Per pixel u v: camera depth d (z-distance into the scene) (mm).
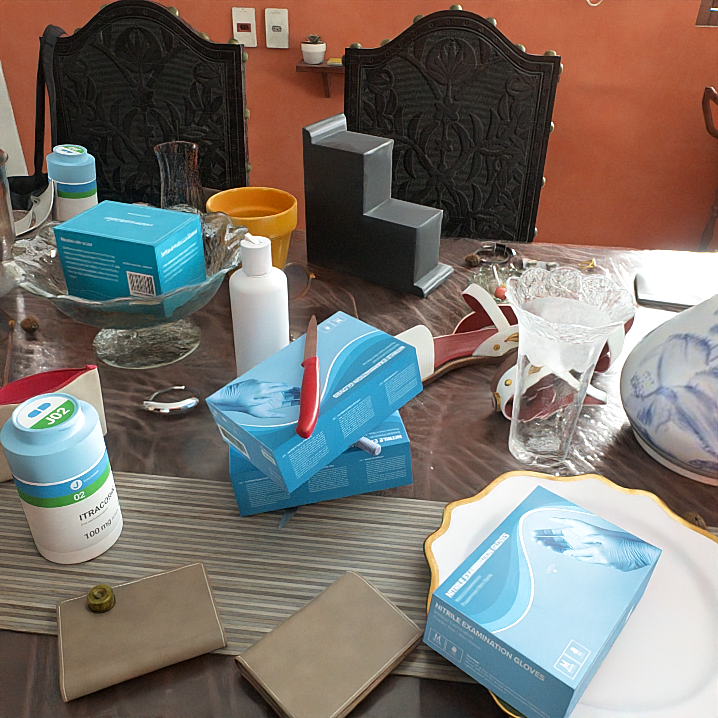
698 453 713
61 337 983
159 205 1593
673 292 1118
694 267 1219
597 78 2260
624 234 2535
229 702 538
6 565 642
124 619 578
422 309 1072
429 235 1092
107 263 860
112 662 542
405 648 561
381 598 594
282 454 612
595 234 2547
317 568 646
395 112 1455
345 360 685
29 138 2588
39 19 2353
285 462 618
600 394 819
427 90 1428
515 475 724
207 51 1435
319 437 635
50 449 576
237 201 1143
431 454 788
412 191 1525
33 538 670
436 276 1129
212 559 653
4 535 673
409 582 635
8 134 2579
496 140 1458
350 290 1121
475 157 1477
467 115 1441
